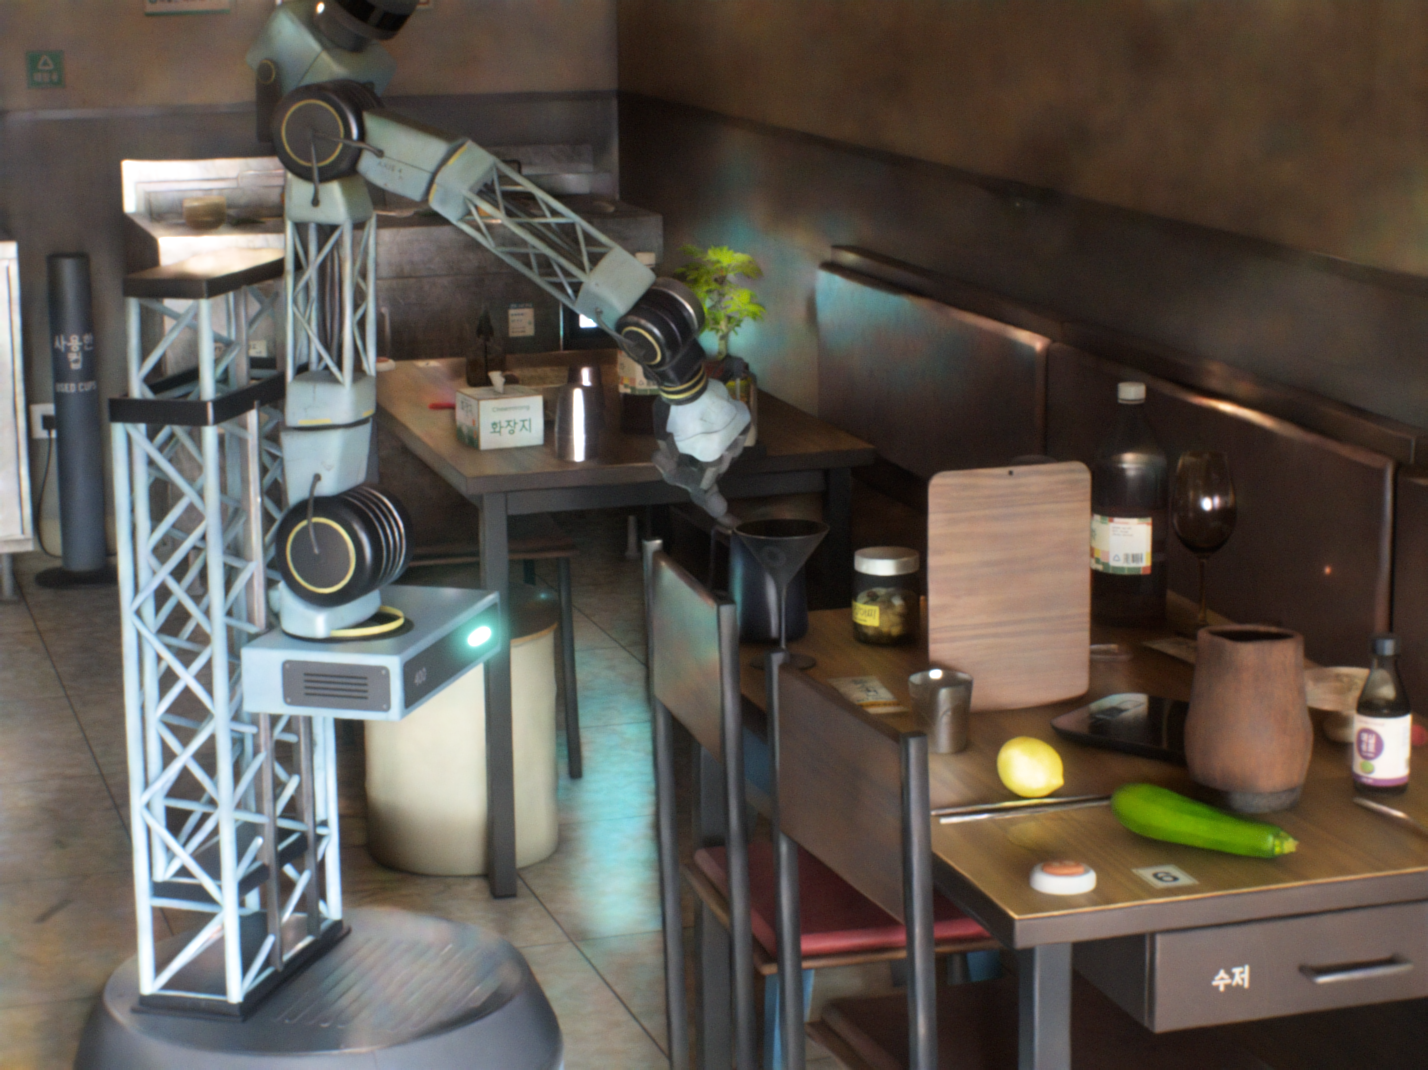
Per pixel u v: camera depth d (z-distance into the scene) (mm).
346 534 3718
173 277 3640
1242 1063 3182
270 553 3976
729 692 3492
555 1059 3887
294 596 3764
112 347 7733
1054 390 5252
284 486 3878
